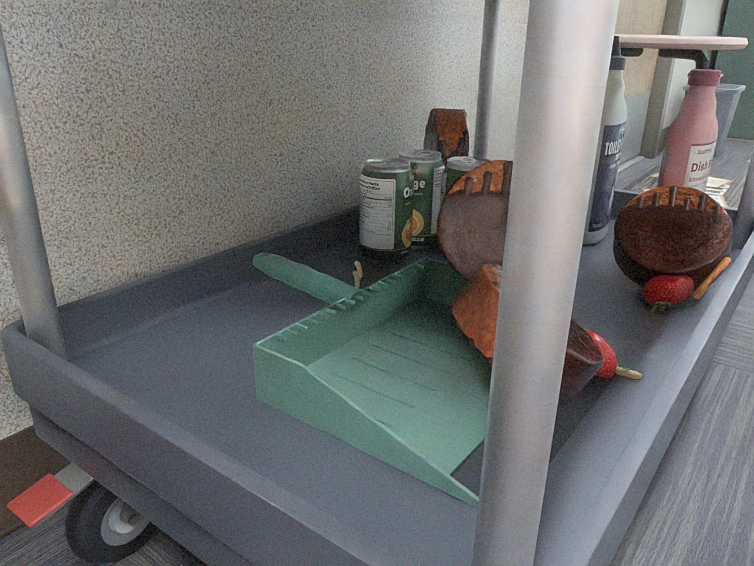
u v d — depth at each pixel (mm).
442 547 353
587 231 830
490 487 250
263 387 479
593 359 449
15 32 506
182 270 618
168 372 522
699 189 759
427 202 785
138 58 598
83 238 597
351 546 295
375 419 416
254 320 615
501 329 225
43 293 480
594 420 469
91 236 603
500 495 246
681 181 745
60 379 439
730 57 2750
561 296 212
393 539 358
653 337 596
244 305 647
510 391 228
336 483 400
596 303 667
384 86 920
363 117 898
